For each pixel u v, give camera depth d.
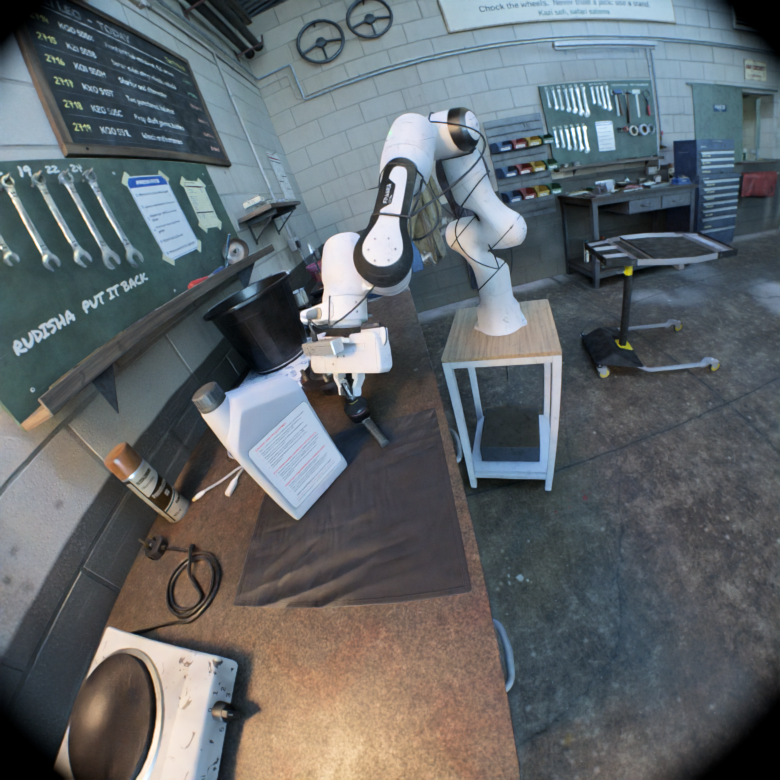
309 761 0.177
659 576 0.737
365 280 0.528
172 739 0.164
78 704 0.177
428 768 0.158
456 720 0.190
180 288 0.798
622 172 2.278
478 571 0.315
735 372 1.189
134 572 0.441
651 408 1.303
